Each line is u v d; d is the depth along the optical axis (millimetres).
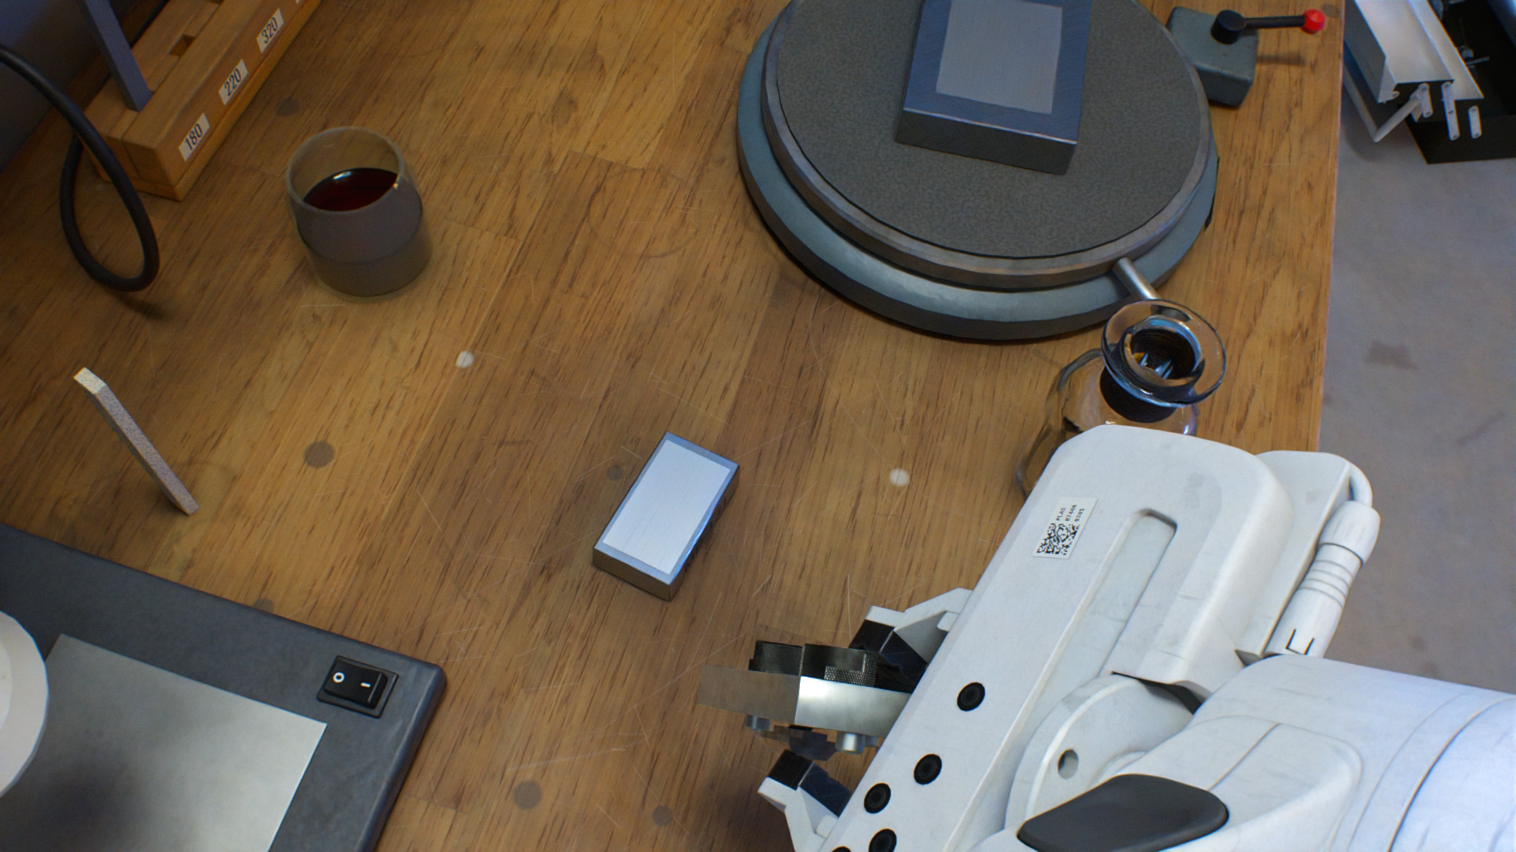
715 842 509
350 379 601
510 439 592
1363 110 1820
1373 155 1902
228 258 630
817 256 630
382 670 510
